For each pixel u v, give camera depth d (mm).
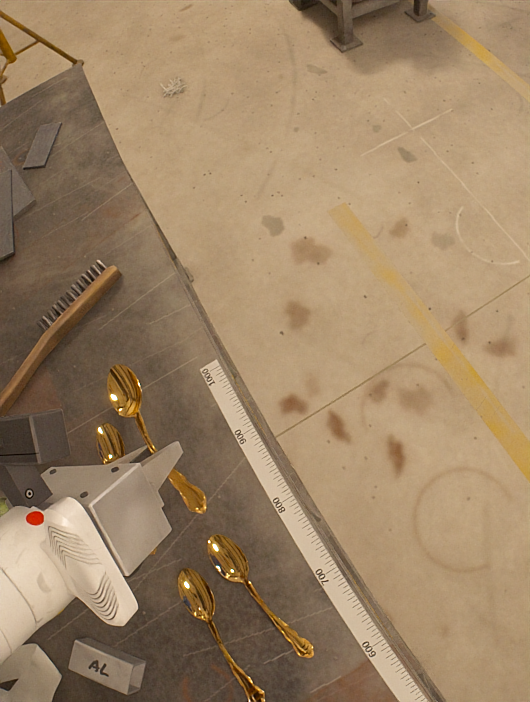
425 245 1852
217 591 579
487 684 1212
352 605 574
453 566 1368
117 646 539
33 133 939
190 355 723
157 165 2037
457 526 1420
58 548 279
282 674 534
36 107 976
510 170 2012
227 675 531
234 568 590
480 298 1755
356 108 2169
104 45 2441
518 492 1461
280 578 589
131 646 540
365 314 1729
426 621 1298
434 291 1767
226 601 574
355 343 1682
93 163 894
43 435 285
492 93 2217
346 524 1424
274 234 1875
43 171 889
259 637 554
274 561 598
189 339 735
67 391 695
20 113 970
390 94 2209
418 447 1527
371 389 1611
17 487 301
